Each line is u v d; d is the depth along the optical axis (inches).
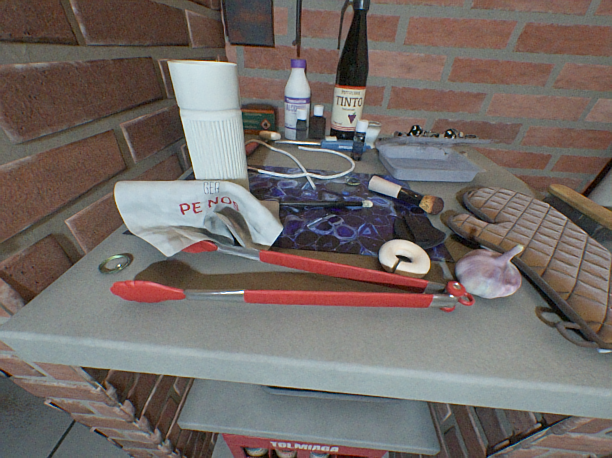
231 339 8.06
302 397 22.31
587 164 28.70
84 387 12.54
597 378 7.65
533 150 28.22
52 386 12.63
